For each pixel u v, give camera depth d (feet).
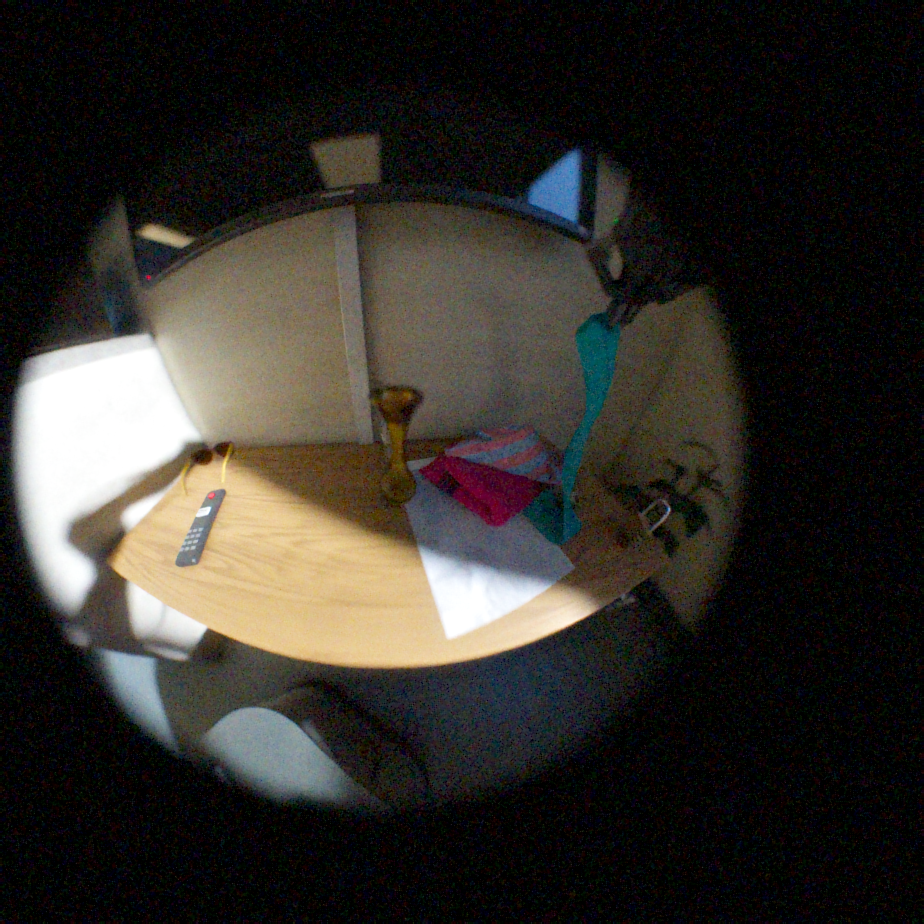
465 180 0.365
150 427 0.897
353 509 0.904
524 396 1.213
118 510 0.603
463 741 0.516
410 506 0.902
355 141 0.268
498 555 0.628
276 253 0.684
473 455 0.960
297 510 0.900
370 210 0.581
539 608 0.419
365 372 1.095
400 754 0.433
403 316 0.942
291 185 0.374
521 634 0.369
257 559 0.650
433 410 1.312
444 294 0.855
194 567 0.561
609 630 0.827
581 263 0.590
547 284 0.729
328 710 0.628
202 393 1.169
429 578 0.594
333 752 0.315
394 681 1.011
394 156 0.318
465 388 1.203
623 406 1.172
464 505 0.848
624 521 0.573
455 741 0.528
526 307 0.841
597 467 1.731
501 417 1.332
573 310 0.787
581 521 0.629
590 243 0.207
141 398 0.806
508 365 1.083
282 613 0.479
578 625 1.022
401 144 0.280
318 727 0.443
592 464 1.690
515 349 1.012
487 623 0.427
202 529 0.691
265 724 0.356
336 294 0.860
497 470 0.932
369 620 0.480
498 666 0.979
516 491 0.766
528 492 0.786
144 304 0.658
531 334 0.938
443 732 0.605
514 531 0.707
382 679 1.030
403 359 1.098
